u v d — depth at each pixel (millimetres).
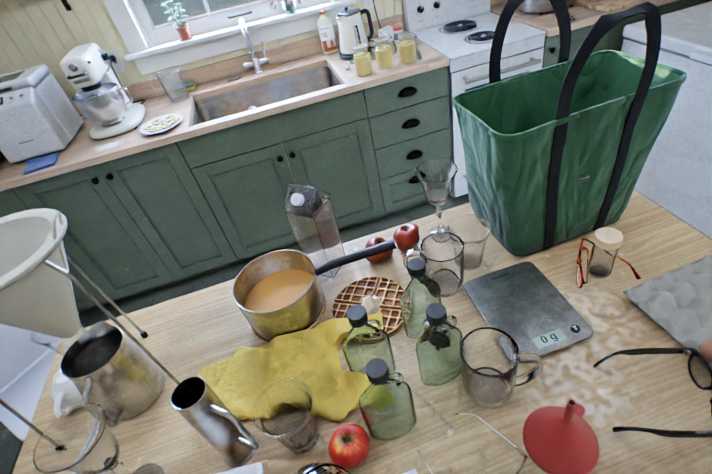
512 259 965
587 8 2209
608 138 811
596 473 617
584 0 2258
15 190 1793
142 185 1952
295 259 966
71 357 775
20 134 1797
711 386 652
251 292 954
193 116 2058
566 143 789
